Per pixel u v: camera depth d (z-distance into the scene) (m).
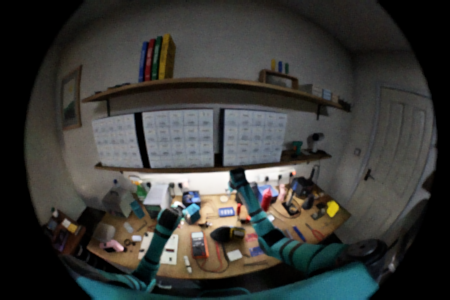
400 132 0.321
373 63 0.439
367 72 0.568
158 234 0.256
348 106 0.864
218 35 0.513
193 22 0.447
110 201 0.436
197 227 0.562
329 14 0.330
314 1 0.275
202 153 0.550
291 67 0.656
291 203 0.734
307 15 0.470
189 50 0.518
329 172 1.142
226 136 0.546
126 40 0.373
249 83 0.475
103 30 0.243
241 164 0.612
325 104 0.700
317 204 0.694
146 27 0.381
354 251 0.066
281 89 0.510
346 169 1.042
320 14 0.385
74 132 0.429
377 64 0.392
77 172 0.521
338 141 1.005
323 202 0.704
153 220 0.544
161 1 0.308
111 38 0.315
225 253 0.417
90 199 0.638
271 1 0.430
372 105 0.631
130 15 0.284
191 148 0.531
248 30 0.525
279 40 0.574
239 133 0.554
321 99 0.573
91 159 0.551
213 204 0.753
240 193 0.442
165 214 0.295
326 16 0.372
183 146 0.520
